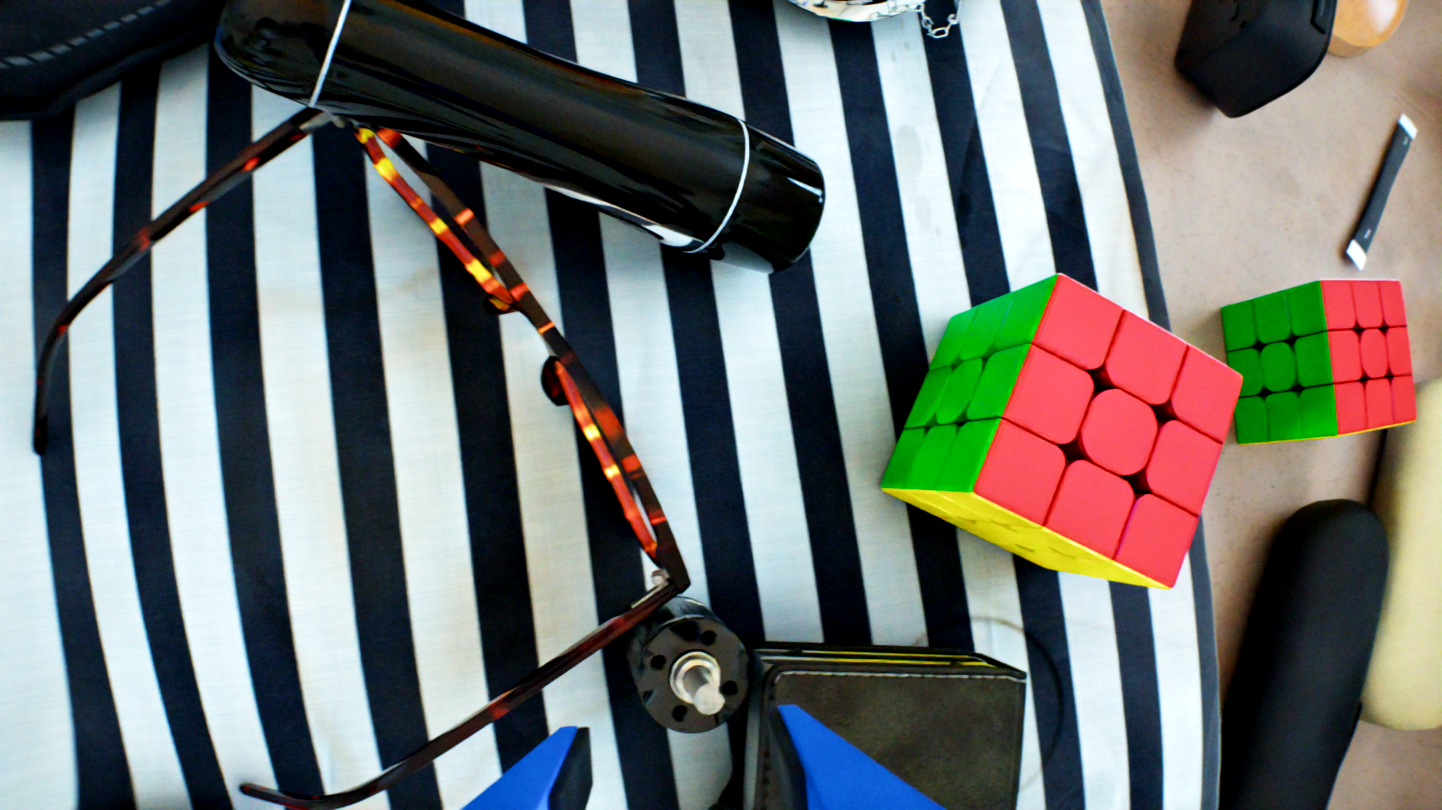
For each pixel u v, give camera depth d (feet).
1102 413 0.631
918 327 0.813
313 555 0.686
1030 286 0.672
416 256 0.730
